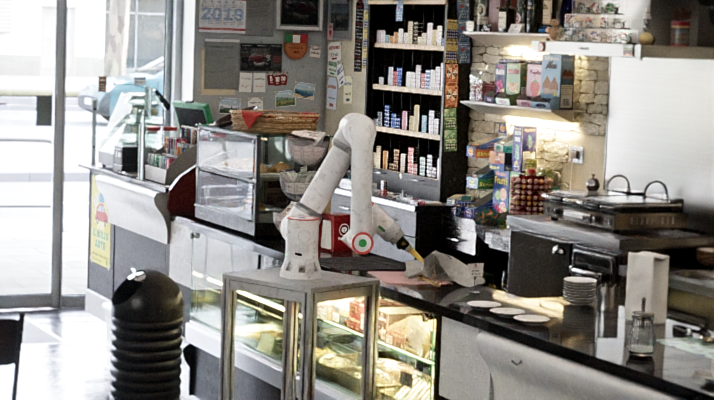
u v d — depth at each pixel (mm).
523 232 8017
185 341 8066
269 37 11134
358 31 10886
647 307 5503
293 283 5935
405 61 10077
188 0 10983
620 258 7328
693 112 7759
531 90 8774
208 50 10954
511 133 9185
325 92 11347
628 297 5582
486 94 9096
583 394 4967
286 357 6386
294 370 6391
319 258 6802
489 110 9152
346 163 6195
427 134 9773
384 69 10289
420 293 5985
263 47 11116
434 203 9427
